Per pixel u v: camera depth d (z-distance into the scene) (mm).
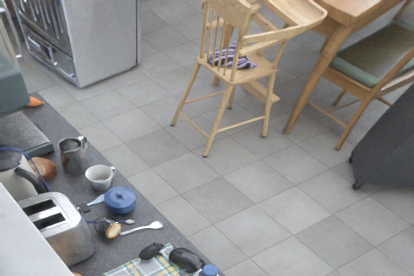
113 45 2659
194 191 2289
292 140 2518
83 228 869
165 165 2405
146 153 2463
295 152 2457
